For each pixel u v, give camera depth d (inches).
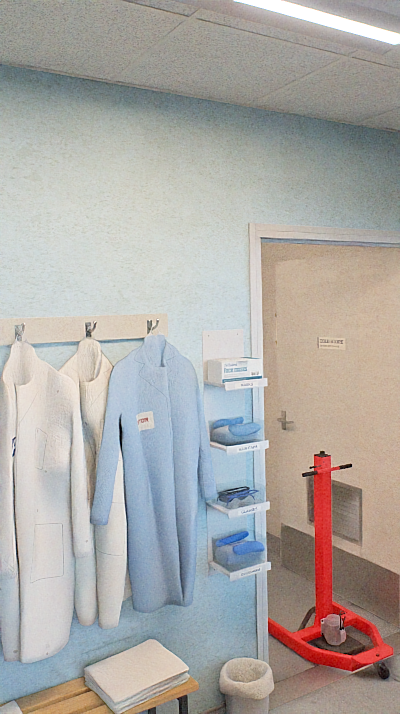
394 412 133.81
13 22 70.58
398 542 135.05
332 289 147.56
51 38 74.98
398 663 123.65
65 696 87.34
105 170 90.22
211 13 69.70
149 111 93.31
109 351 91.95
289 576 164.47
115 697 83.12
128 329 92.65
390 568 137.44
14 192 83.79
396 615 136.71
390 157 119.57
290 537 166.68
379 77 90.82
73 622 91.18
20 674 87.52
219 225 100.61
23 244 84.74
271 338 177.76
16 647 83.61
